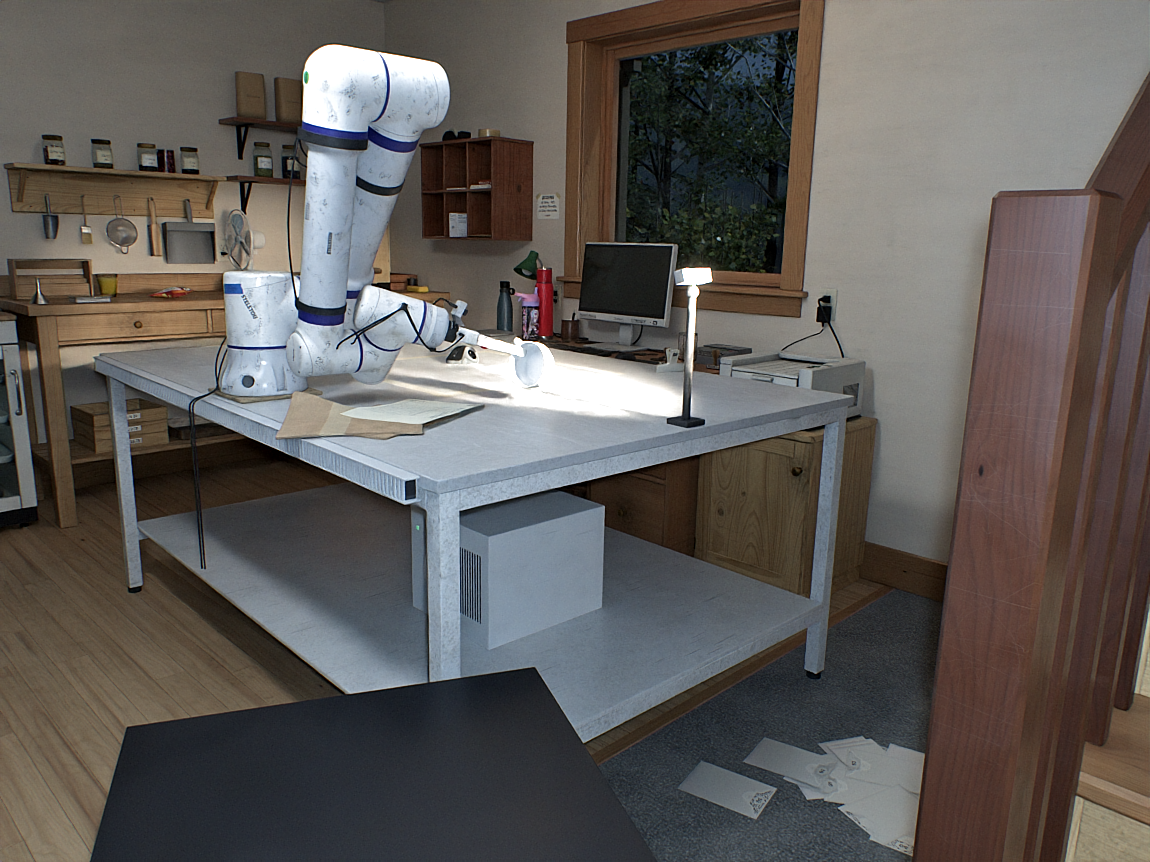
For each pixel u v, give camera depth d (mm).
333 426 1719
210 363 2568
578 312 3799
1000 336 677
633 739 2092
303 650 2018
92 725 2107
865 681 2402
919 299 2876
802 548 2789
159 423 3809
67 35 3714
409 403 2015
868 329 3017
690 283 1782
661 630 2163
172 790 1075
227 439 3983
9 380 3327
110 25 3823
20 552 3221
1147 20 2333
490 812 1050
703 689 2341
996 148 2644
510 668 1955
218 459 4483
